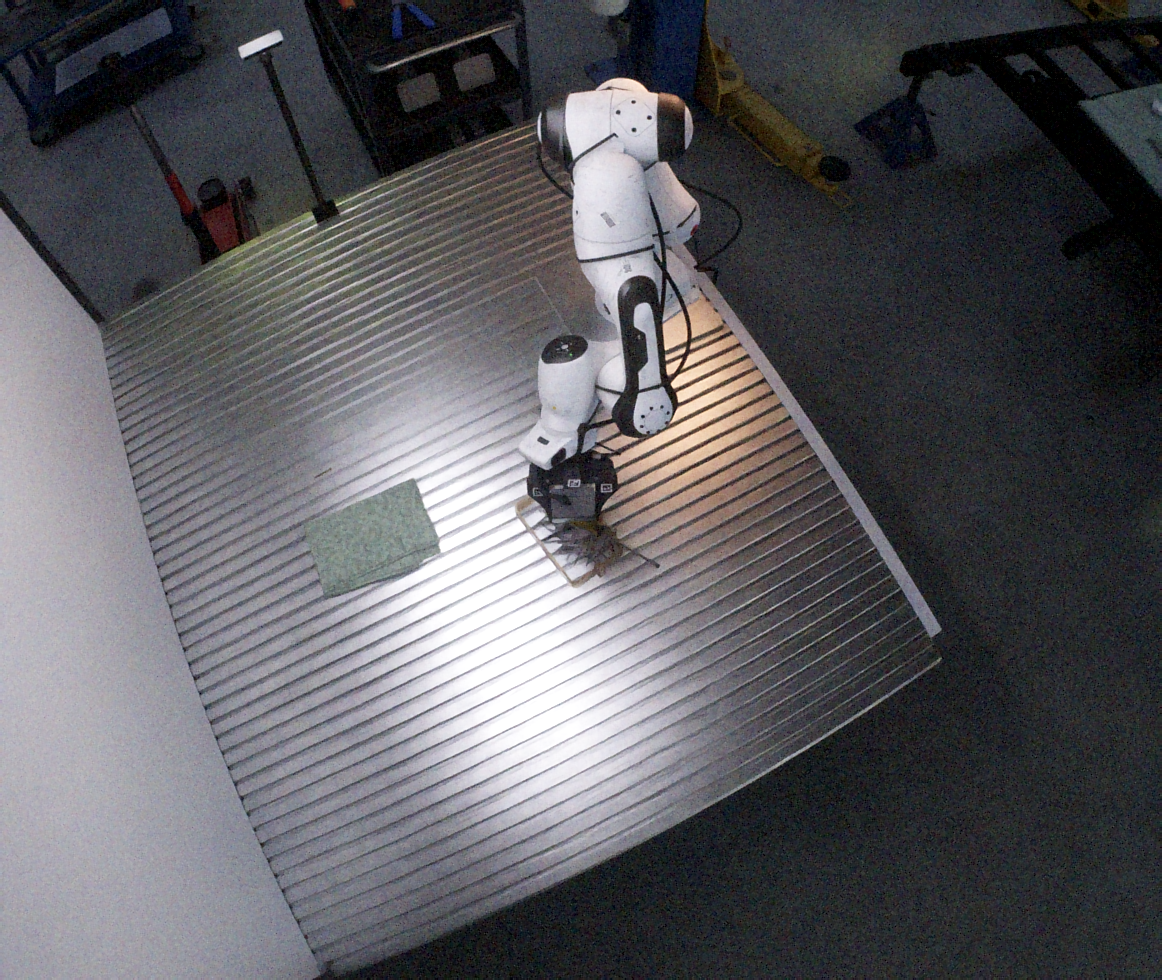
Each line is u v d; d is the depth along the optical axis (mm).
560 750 1417
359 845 1356
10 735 768
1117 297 2648
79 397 1481
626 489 1593
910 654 1458
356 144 2953
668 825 1362
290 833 1373
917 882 1956
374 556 1538
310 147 2962
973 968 1843
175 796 1131
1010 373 2524
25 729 808
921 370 2530
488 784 1397
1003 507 2350
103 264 2802
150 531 1584
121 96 1682
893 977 1856
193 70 3229
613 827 1364
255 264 1825
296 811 1389
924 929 1903
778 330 2589
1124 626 2189
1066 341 2571
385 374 1707
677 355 1699
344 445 1642
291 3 3383
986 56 2497
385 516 1567
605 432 1638
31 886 654
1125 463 2394
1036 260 2704
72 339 1554
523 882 1341
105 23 3502
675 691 1450
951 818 2017
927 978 1846
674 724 1440
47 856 715
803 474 1596
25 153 3123
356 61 1914
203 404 1689
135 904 839
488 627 1514
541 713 1448
